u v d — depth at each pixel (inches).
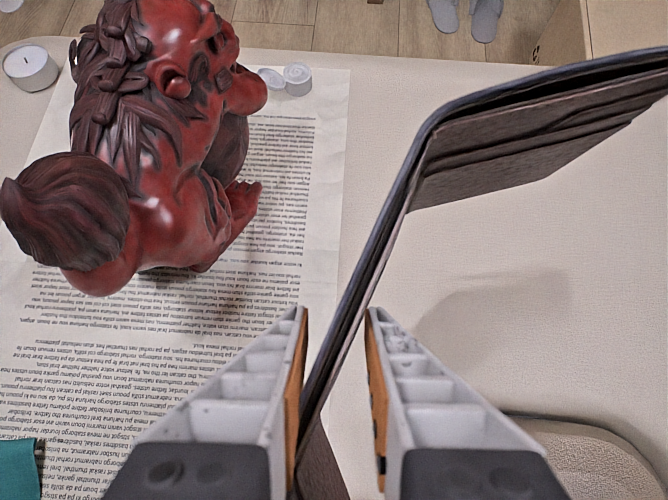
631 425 10.56
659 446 10.42
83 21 49.55
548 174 6.95
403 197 3.82
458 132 4.08
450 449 2.22
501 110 3.83
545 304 11.36
